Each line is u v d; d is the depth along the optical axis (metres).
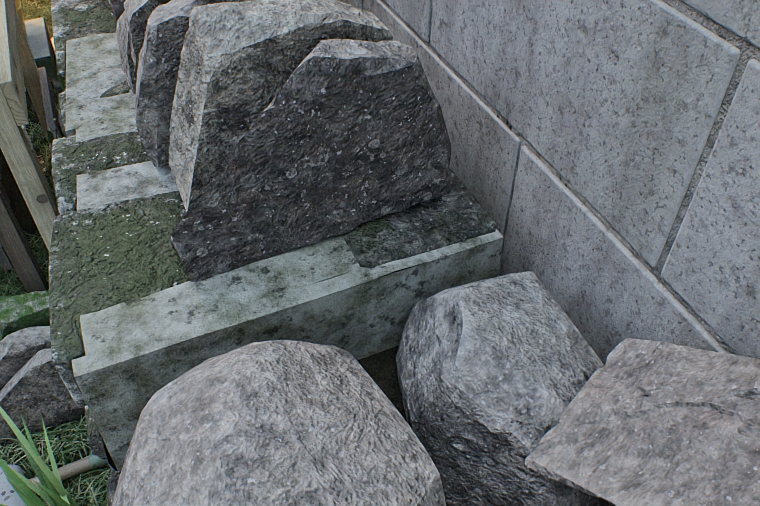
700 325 0.578
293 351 0.545
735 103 0.474
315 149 0.642
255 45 0.648
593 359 0.610
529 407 0.561
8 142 1.354
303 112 0.612
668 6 0.508
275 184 0.650
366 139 0.659
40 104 2.090
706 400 0.458
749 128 0.470
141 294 0.677
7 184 1.737
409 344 0.690
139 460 0.501
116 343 0.634
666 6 0.509
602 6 0.572
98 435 0.713
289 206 0.676
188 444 0.474
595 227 0.673
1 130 1.331
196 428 0.481
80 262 0.703
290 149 0.631
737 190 0.496
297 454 0.465
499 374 0.577
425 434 0.630
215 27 0.642
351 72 0.610
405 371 0.677
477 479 0.605
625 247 0.645
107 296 0.672
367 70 0.616
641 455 0.462
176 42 0.713
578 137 0.658
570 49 0.629
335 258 0.715
